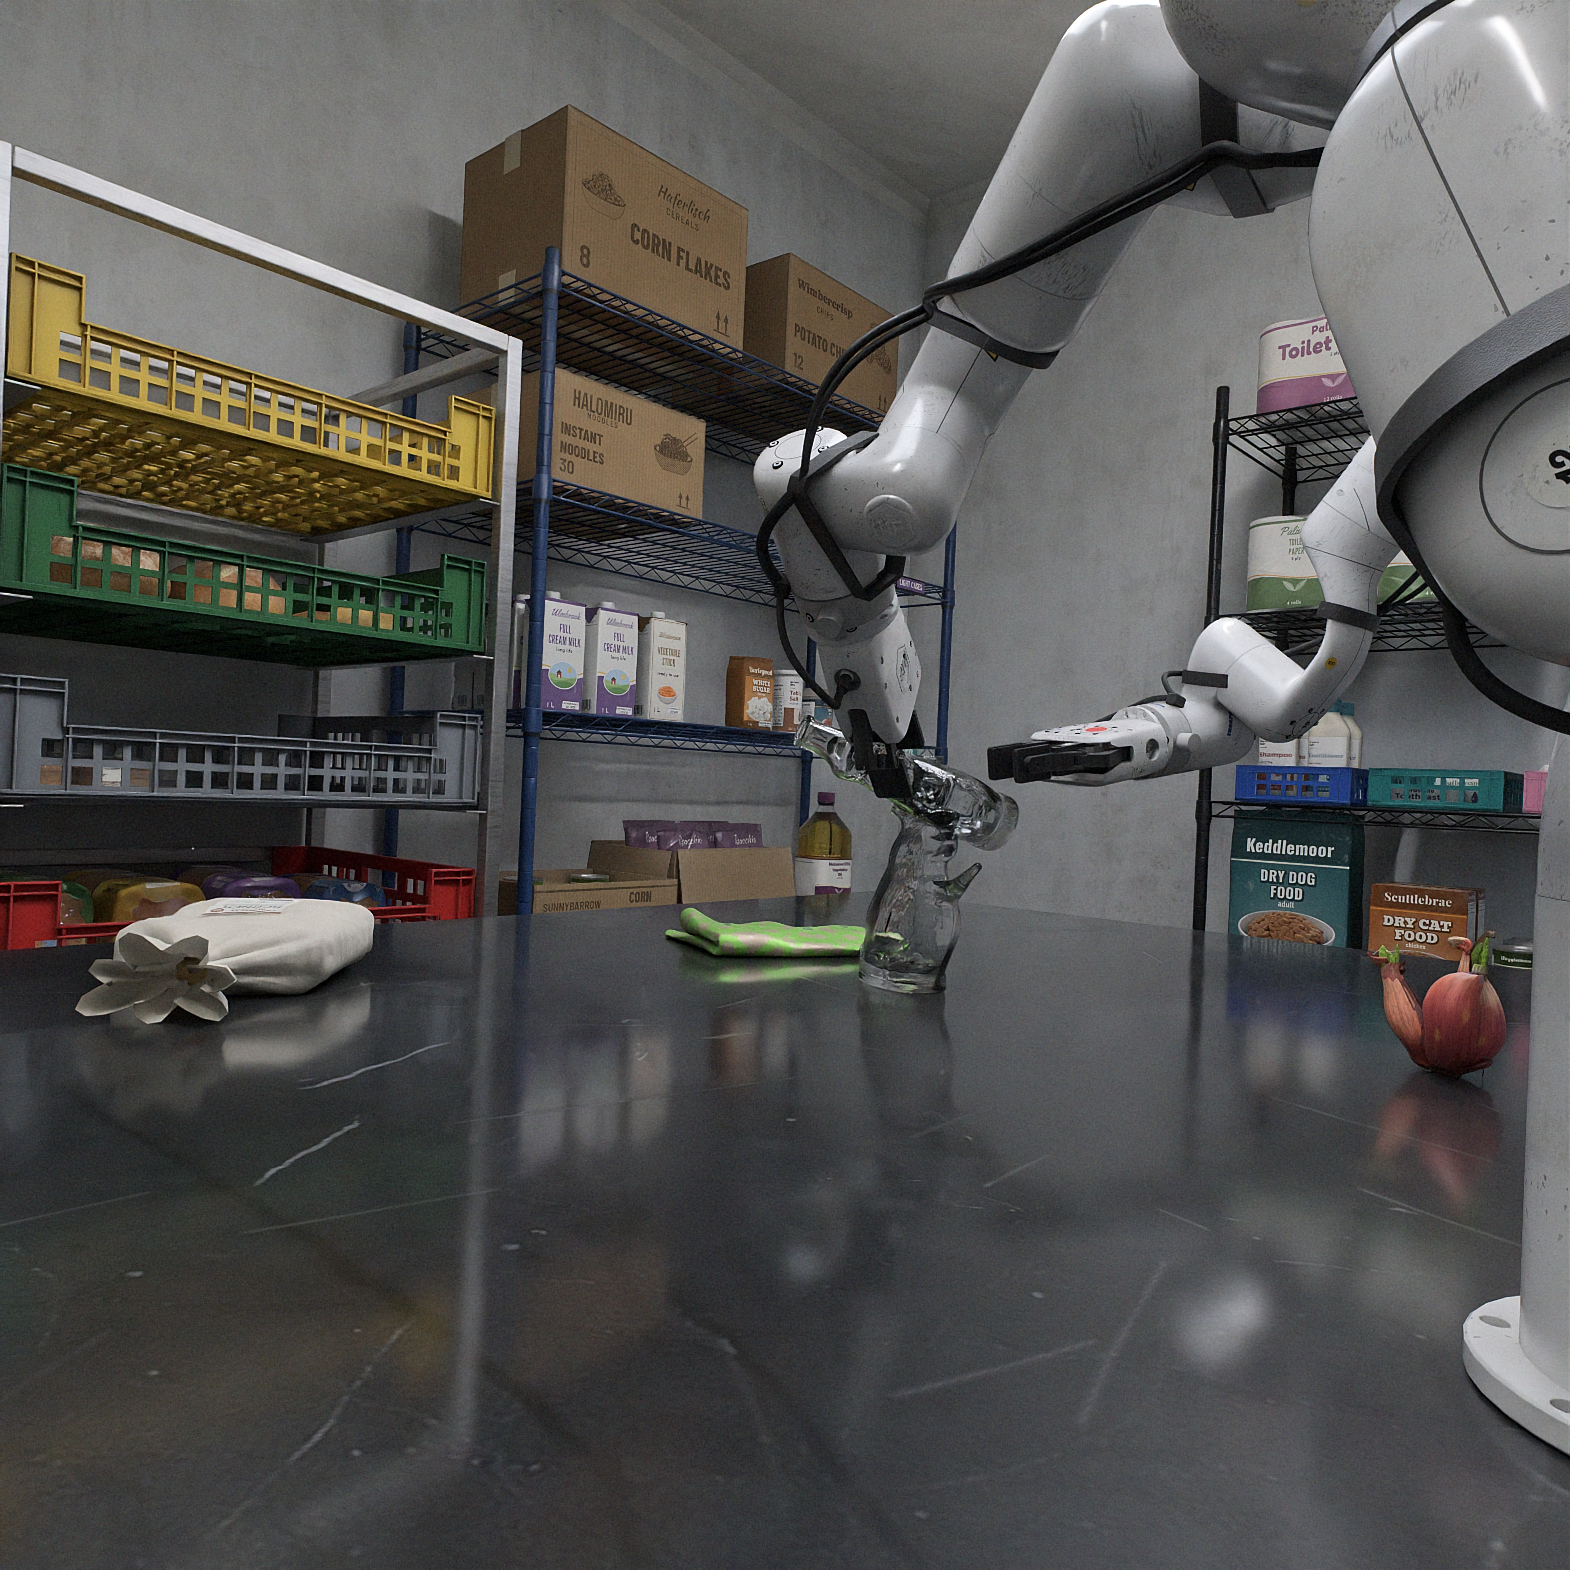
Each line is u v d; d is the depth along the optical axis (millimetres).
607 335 2168
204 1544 267
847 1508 290
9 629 1640
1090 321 3088
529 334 2181
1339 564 1063
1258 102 497
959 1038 844
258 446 1453
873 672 869
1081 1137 612
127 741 1345
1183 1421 338
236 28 1964
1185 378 2909
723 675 2879
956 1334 384
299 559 2069
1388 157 328
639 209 2064
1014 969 1189
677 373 2351
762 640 2982
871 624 868
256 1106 604
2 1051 693
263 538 2020
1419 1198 542
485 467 1690
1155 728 1114
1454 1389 365
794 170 3017
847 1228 472
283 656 1871
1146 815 2939
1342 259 342
